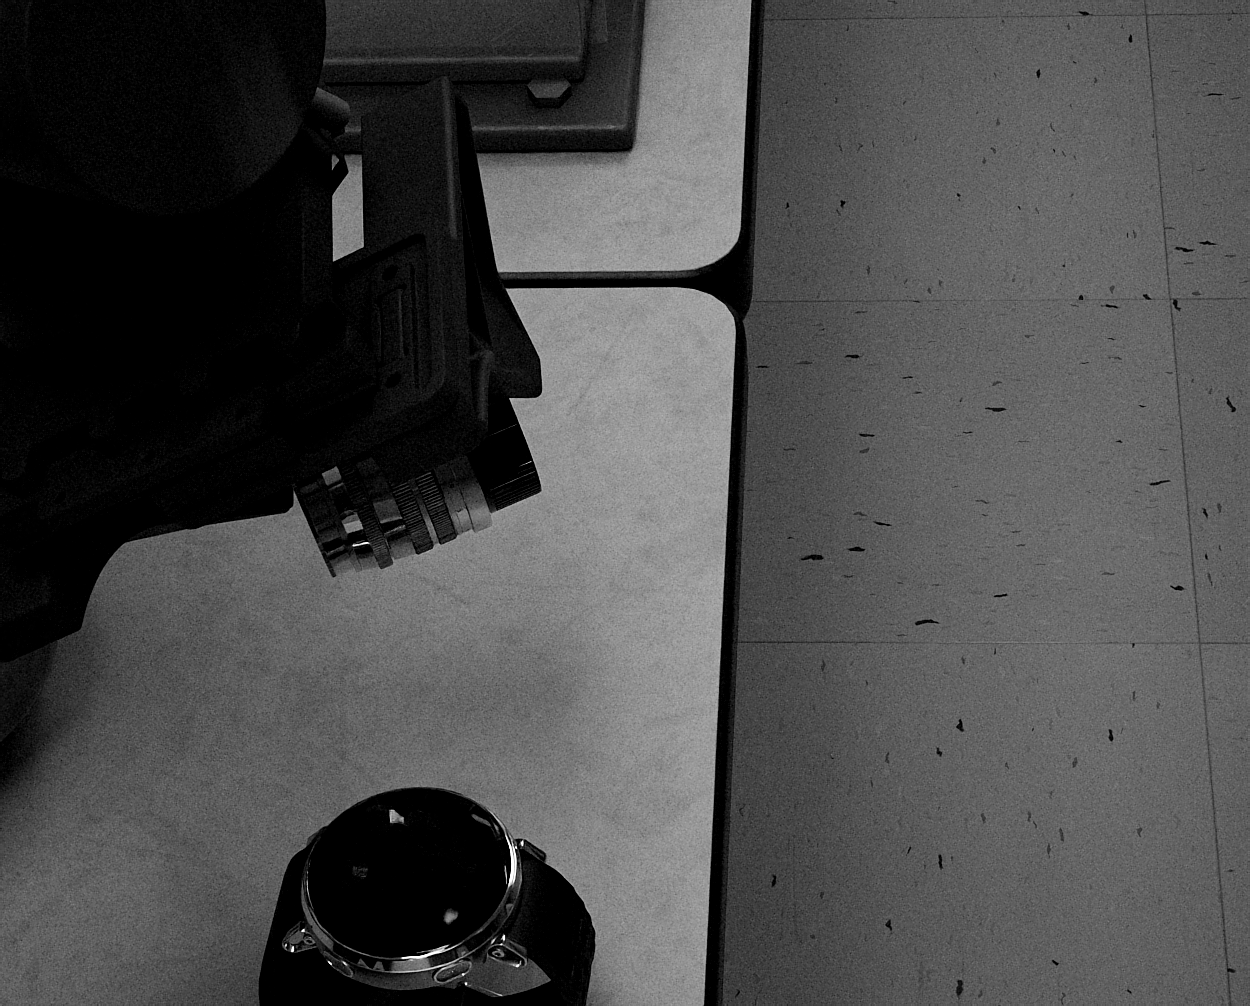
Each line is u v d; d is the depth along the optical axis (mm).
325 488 678
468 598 816
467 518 691
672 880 752
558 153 931
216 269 590
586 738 782
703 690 790
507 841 679
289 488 717
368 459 677
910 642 1971
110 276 578
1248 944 1805
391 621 812
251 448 580
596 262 898
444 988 727
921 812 1882
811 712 1938
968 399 2110
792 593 2004
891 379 2127
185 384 582
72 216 568
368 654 805
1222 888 1832
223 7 500
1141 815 1871
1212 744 1903
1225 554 2005
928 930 1824
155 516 654
